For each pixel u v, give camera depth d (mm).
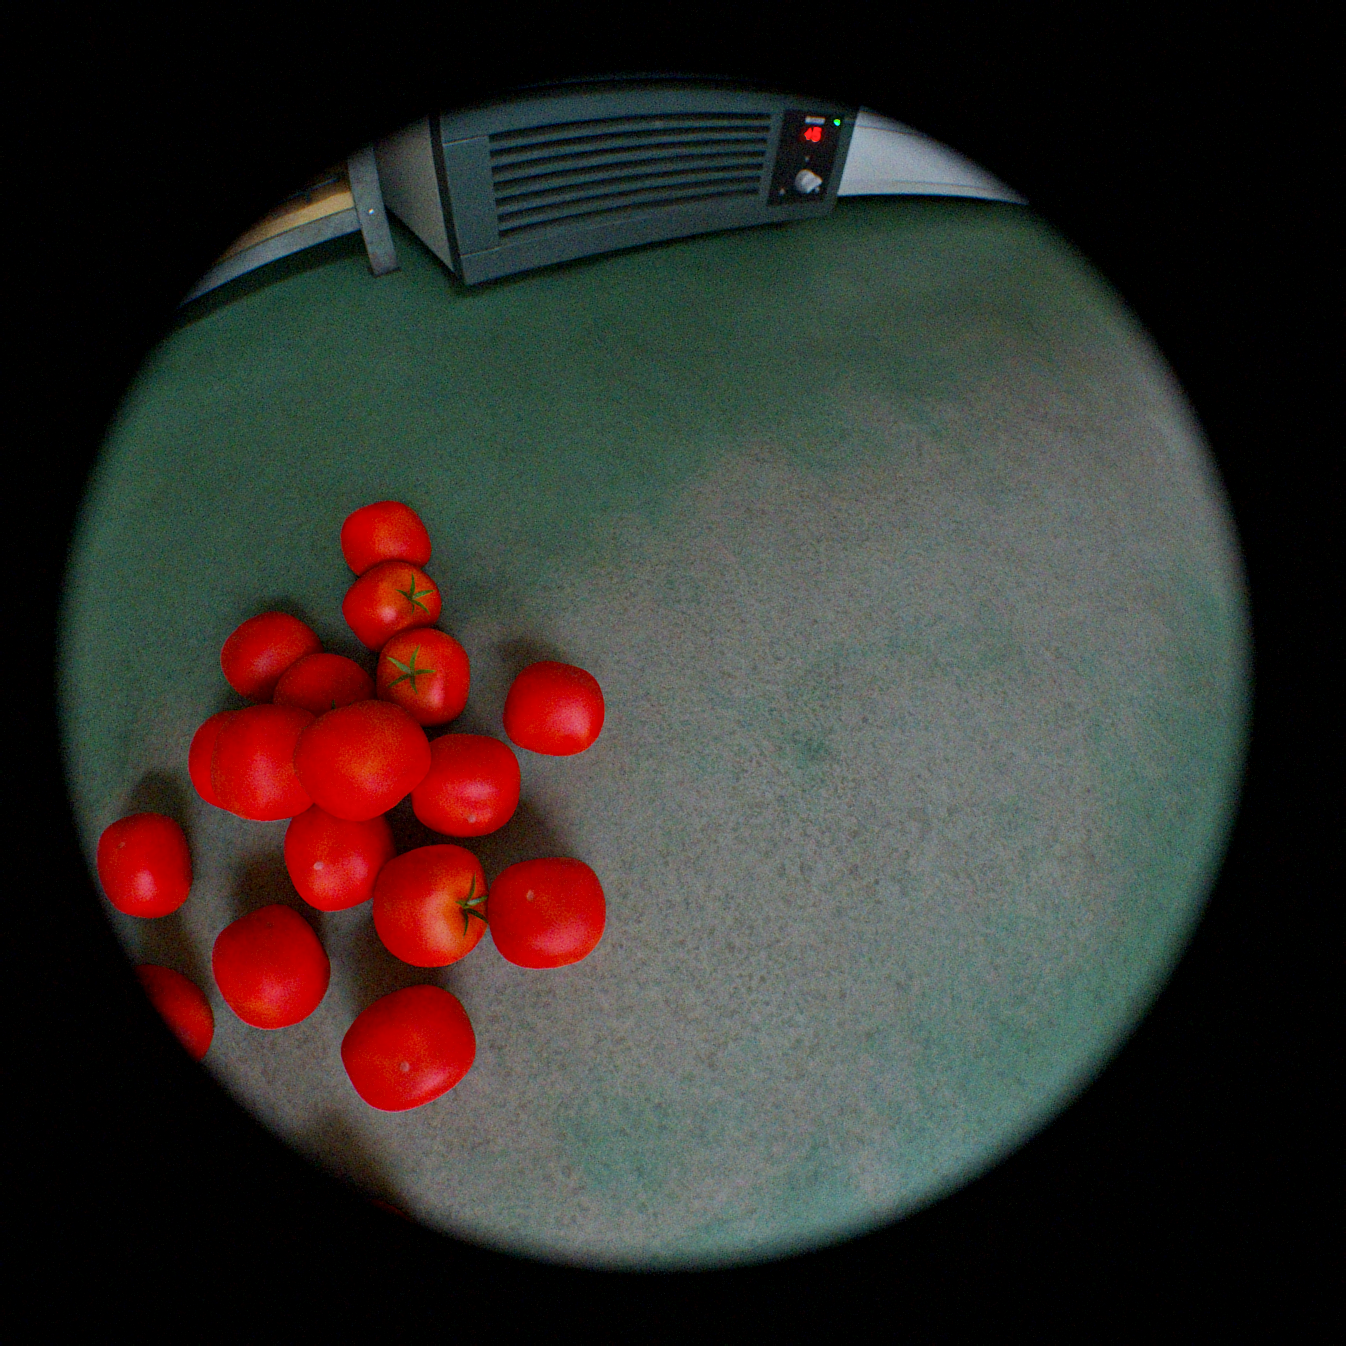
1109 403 613
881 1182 241
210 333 565
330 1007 267
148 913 249
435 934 244
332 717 233
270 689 311
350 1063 214
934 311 671
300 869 249
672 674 379
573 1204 232
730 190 619
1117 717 387
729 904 310
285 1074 247
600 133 483
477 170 455
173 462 453
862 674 389
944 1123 256
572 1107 255
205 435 471
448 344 552
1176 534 502
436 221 529
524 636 385
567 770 341
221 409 491
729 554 434
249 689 306
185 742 329
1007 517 482
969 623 418
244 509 427
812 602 417
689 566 425
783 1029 279
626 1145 248
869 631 407
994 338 653
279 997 225
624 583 413
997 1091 264
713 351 571
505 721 312
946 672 395
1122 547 480
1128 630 430
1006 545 464
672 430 502
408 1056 216
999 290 740
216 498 432
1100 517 497
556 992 282
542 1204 231
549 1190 235
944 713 378
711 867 319
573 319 587
